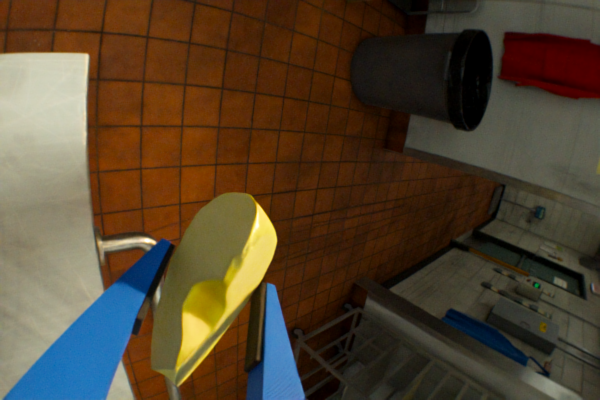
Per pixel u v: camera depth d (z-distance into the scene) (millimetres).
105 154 886
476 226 5008
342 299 2353
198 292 84
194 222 93
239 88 1150
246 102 1196
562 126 1171
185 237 94
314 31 1283
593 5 880
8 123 126
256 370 78
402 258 2921
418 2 1611
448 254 3668
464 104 1465
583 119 1082
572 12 979
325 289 2120
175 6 850
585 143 1096
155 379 1335
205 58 1005
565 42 1028
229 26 1013
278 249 1642
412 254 3083
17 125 131
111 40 760
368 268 2469
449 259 3521
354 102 1646
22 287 158
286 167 1476
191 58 970
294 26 1202
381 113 1856
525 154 1344
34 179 149
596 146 1055
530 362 1815
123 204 989
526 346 1999
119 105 862
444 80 1116
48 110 142
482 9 1339
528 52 1203
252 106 1223
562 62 1074
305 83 1366
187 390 1521
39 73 130
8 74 116
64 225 172
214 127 1141
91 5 667
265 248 84
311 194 1669
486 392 1538
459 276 3110
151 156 1006
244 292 93
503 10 1253
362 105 1702
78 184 172
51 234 167
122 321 62
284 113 1349
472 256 3704
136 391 1269
